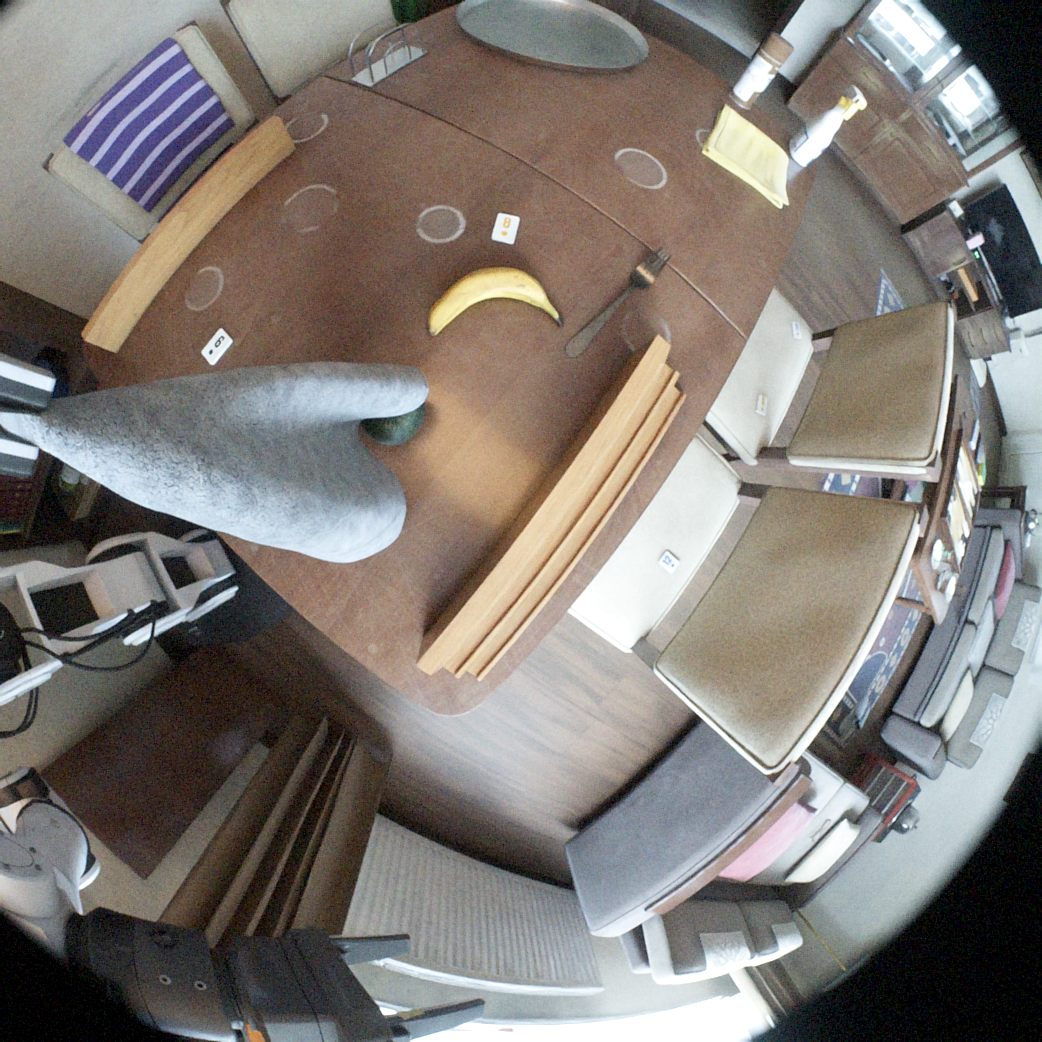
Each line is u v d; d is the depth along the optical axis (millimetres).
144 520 1201
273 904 438
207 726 876
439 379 457
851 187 1291
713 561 1202
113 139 411
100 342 414
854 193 1289
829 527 447
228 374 150
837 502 458
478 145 472
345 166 470
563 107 477
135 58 395
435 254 463
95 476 82
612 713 1179
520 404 456
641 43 476
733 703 418
